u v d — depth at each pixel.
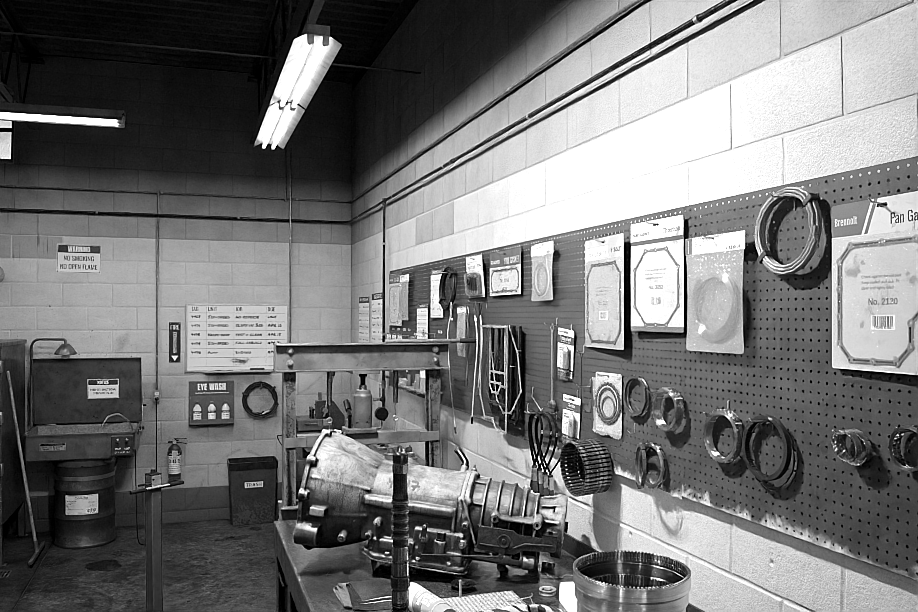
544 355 3.240
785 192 1.874
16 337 6.308
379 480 2.839
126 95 6.615
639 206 2.613
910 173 1.572
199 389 6.793
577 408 2.930
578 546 2.978
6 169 6.289
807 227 1.849
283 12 5.012
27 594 4.896
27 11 5.476
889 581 1.643
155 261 6.692
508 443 3.685
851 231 1.702
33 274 6.356
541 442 3.025
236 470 6.638
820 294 1.809
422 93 5.093
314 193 7.168
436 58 4.795
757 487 2.008
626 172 2.692
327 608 2.468
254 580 5.273
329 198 7.215
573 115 3.070
